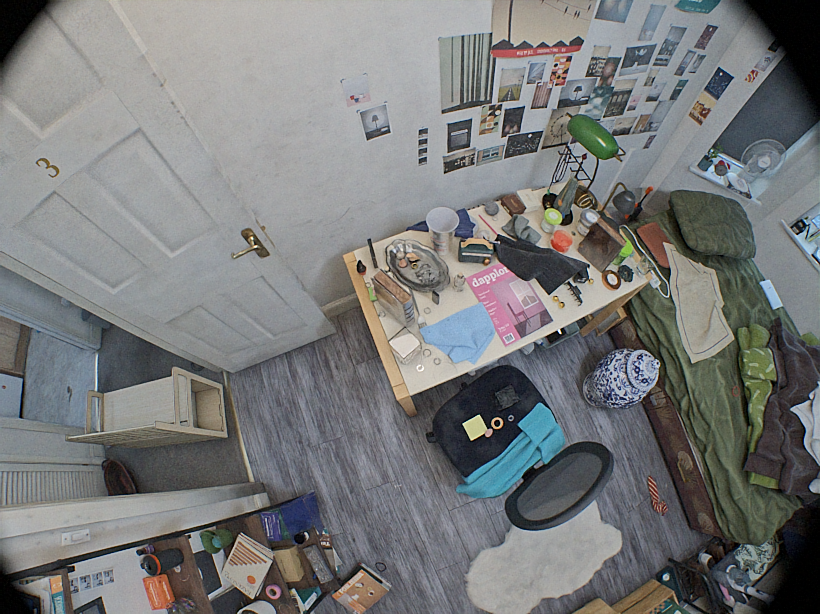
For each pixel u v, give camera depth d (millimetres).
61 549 428
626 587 1163
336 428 1737
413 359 1080
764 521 761
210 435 1580
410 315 1038
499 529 1436
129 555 601
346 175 1096
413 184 1263
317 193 1120
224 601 815
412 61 758
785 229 1217
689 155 1390
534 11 650
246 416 1800
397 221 1445
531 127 1144
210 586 822
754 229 1464
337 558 1435
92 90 387
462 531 1456
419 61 763
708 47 824
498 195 1520
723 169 1317
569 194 1134
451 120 1015
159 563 563
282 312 1518
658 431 1424
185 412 1474
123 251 785
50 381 2046
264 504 1521
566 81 937
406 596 1327
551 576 1244
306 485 1622
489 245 1120
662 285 1296
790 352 909
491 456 1162
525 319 1087
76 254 678
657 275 1315
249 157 862
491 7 631
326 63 684
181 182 706
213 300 1208
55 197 513
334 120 869
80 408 1908
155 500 815
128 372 1992
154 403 1506
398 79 805
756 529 773
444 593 1317
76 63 331
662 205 1846
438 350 1084
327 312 1919
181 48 482
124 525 644
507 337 1070
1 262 558
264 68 629
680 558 1159
